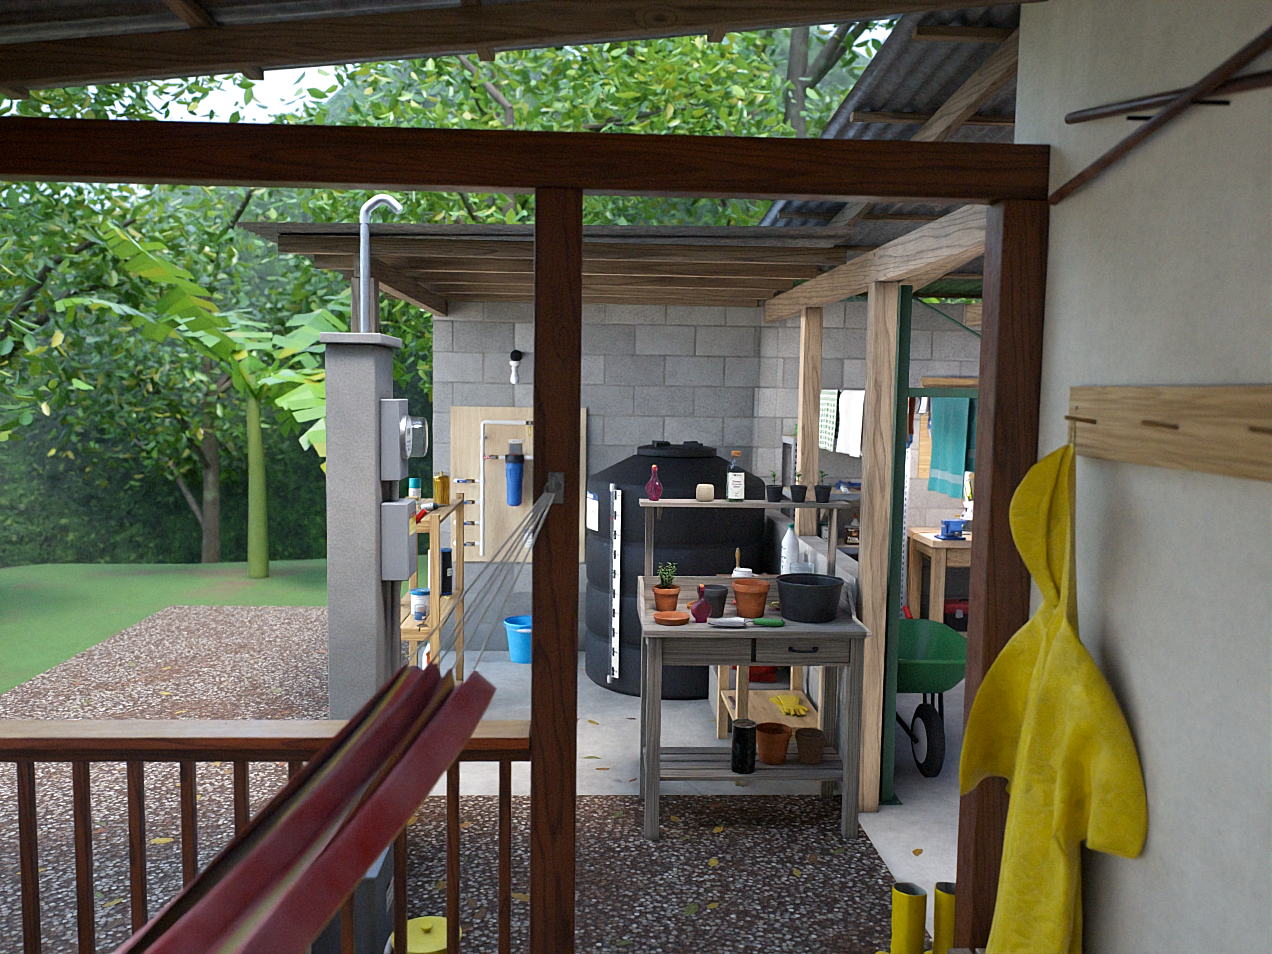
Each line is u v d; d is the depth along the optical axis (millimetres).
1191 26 2010
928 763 4748
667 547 5905
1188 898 1986
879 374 4269
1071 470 2259
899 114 3680
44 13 2454
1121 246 2263
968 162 2606
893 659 4500
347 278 5556
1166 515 2076
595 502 6165
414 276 5571
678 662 4084
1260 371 1792
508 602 7014
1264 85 1747
